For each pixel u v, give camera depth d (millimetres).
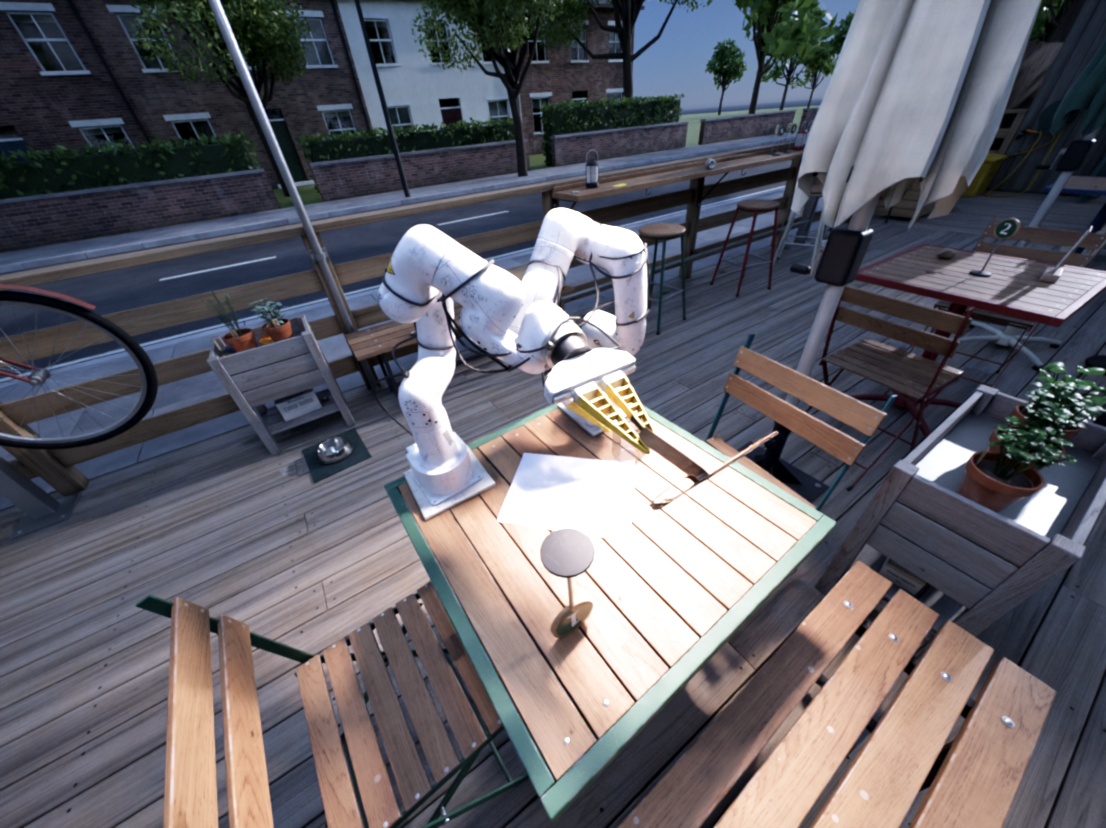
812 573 1444
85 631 1464
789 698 778
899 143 899
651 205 3344
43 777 1122
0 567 1727
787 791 673
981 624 995
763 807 660
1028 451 912
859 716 747
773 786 679
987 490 945
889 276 1750
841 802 658
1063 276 1619
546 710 556
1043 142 5627
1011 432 935
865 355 1761
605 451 975
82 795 1084
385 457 2135
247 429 2436
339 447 2208
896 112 881
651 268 3396
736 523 781
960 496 940
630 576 708
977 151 906
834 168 979
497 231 2709
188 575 1627
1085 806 933
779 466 1731
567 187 2764
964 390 2236
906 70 843
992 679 778
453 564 753
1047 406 978
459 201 2430
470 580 724
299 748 1136
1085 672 1144
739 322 3128
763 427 2107
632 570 718
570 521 813
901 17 816
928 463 1133
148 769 1121
